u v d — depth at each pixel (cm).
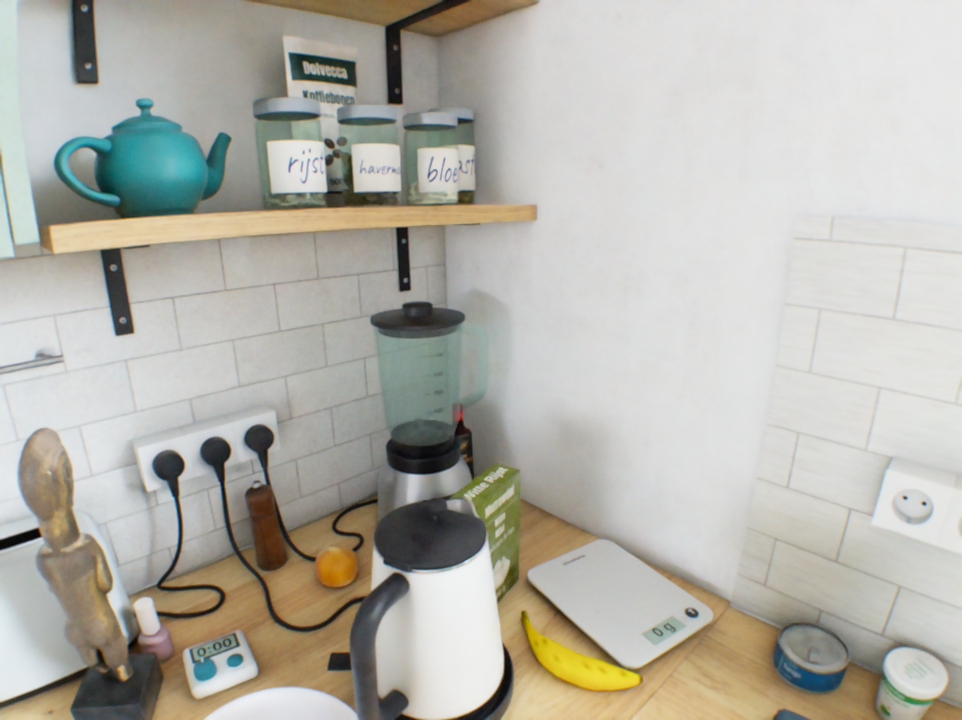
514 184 86.7
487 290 96.7
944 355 48.2
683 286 69.3
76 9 55.5
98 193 51.2
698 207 65.4
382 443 102.4
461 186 86.2
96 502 70.2
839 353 56.0
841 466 58.0
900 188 48.8
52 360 60.6
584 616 69.4
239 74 71.8
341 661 60.1
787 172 56.8
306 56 71.3
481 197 92.8
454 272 102.4
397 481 84.8
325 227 60.6
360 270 91.1
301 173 60.8
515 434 99.4
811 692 56.6
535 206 83.4
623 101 69.5
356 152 66.2
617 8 66.7
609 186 74.1
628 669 62.7
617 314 77.7
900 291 50.2
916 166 47.2
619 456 82.8
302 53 70.9
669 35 62.6
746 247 62.2
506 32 80.8
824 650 58.6
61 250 43.8
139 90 63.9
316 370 89.5
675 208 67.7
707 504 73.2
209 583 78.9
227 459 75.9
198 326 75.2
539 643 64.2
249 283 78.8
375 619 46.0
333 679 62.2
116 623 53.7
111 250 65.0
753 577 68.9
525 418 96.5
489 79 85.6
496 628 56.7
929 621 52.8
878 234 50.6
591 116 73.6
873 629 57.9
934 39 42.5
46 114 57.5
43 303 61.4
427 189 74.8
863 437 55.7
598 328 80.7
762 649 64.0
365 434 99.3
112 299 66.4
